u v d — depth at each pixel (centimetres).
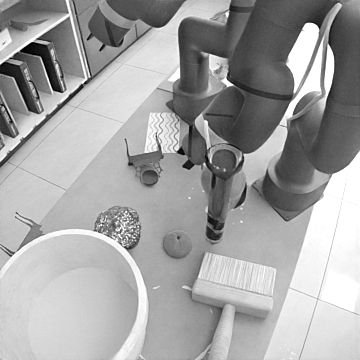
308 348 125.3
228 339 54.0
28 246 49.1
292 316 134.4
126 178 82.2
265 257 67.9
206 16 310.4
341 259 149.9
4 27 181.2
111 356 49.0
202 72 85.1
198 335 58.4
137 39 281.7
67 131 210.4
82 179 82.3
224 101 56.4
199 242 70.7
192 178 81.7
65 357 48.7
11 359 39.2
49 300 54.8
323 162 50.5
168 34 287.8
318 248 154.2
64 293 55.7
